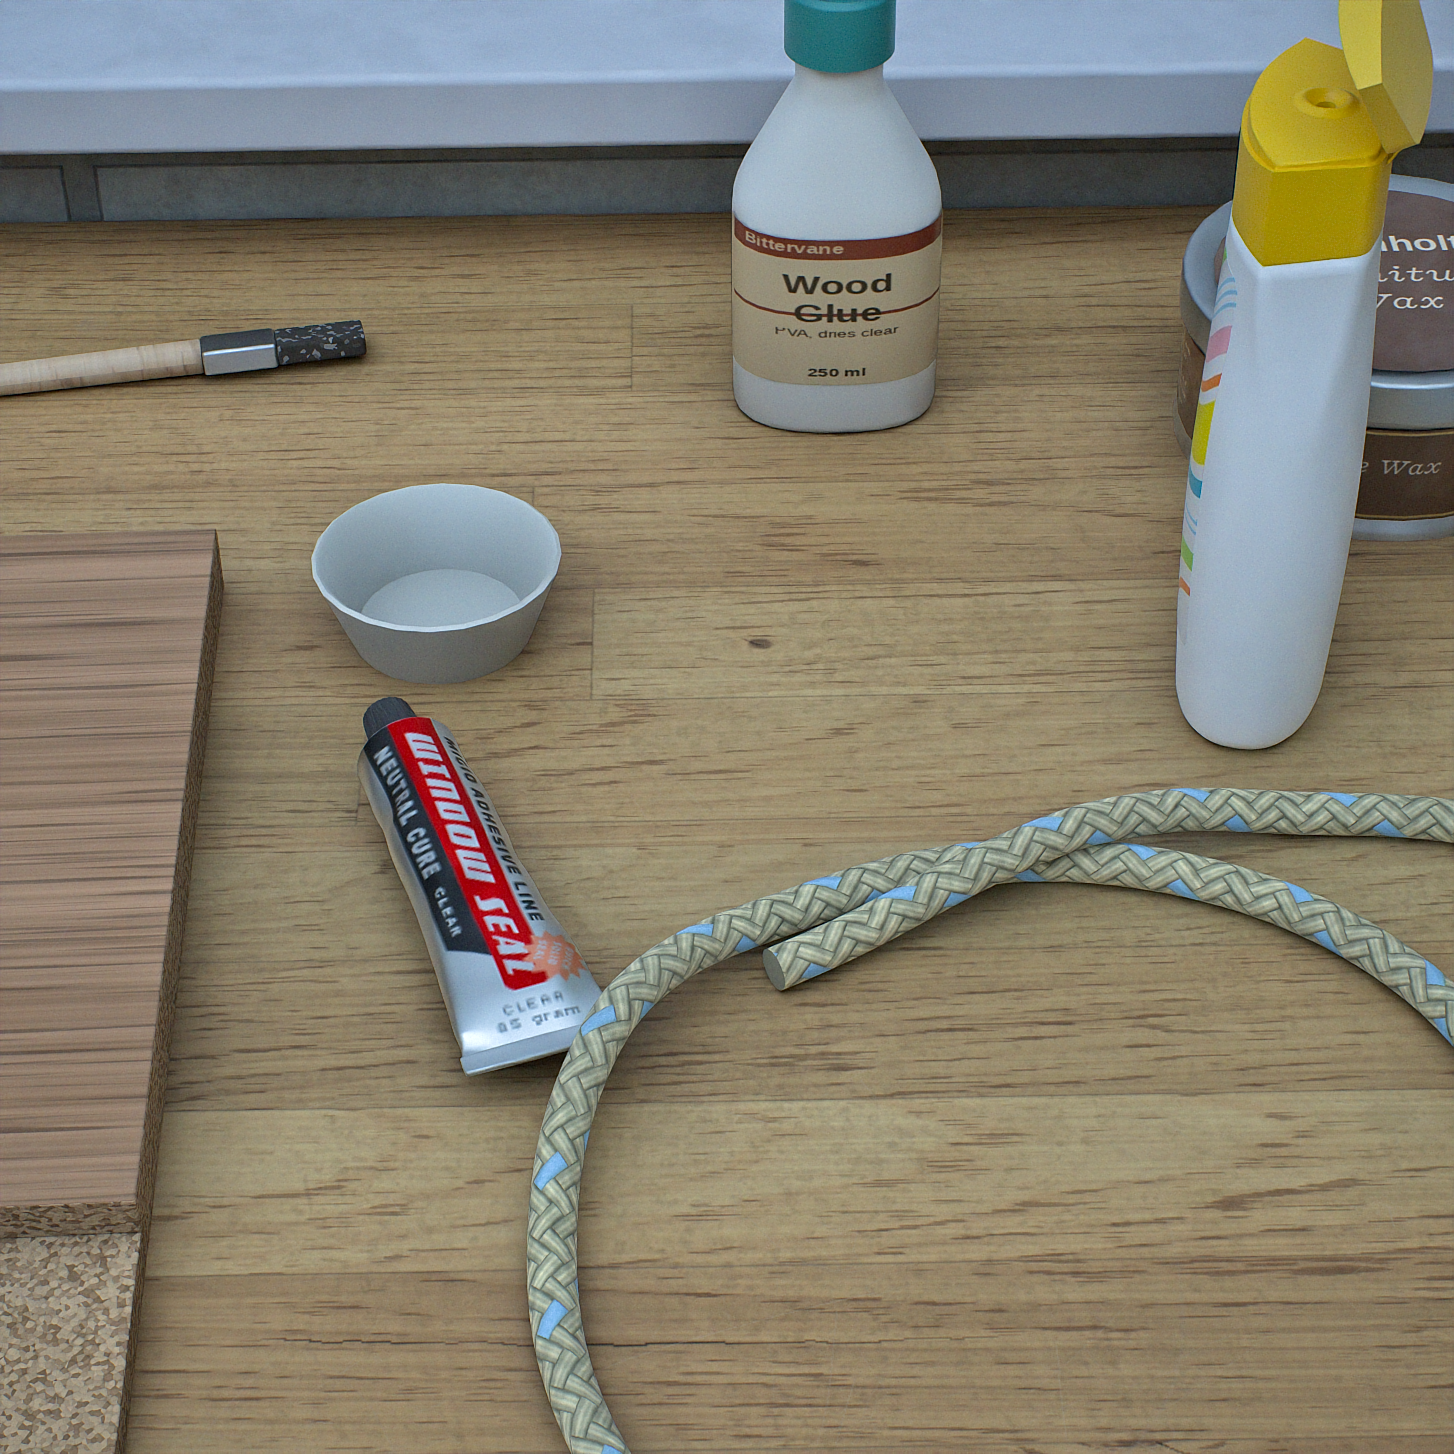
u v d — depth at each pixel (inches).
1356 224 25.73
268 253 35.93
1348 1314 23.97
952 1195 24.92
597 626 30.57
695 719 29.48
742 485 32.37
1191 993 26.64
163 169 36.32
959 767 28.92
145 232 36.31
